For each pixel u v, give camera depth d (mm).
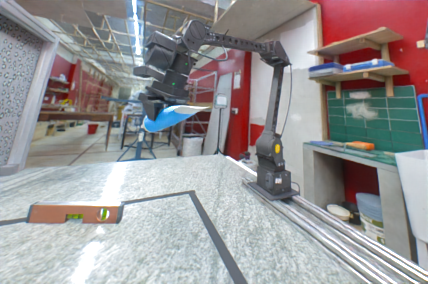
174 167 884
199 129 5083
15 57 660
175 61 411
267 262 363
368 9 1478
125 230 429
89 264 334
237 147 2716
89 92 9203
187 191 643
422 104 1103
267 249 397
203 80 5430
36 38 764
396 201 879
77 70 6760
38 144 3739
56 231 412
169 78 405
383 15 1374
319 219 502
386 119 1246
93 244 381
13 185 611
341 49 1495
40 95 790
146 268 333
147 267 336
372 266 334
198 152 3237
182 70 412
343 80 1535
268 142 615
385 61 1142
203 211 526
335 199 1365
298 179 1793
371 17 1448
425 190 730
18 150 735
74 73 6526
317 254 391
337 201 1372
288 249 401
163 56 380
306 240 432
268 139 624
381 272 322
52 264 330
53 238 391
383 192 929
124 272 323
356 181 1375
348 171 1436
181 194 619
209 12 3097
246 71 2902
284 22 2322
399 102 1197
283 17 2200
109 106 14653
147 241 399
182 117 370
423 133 1076
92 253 359
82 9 3093
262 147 627
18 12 596
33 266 324
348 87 1531
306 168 1360
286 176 613
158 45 378
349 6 1628
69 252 358
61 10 3173
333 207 1266
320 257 384
